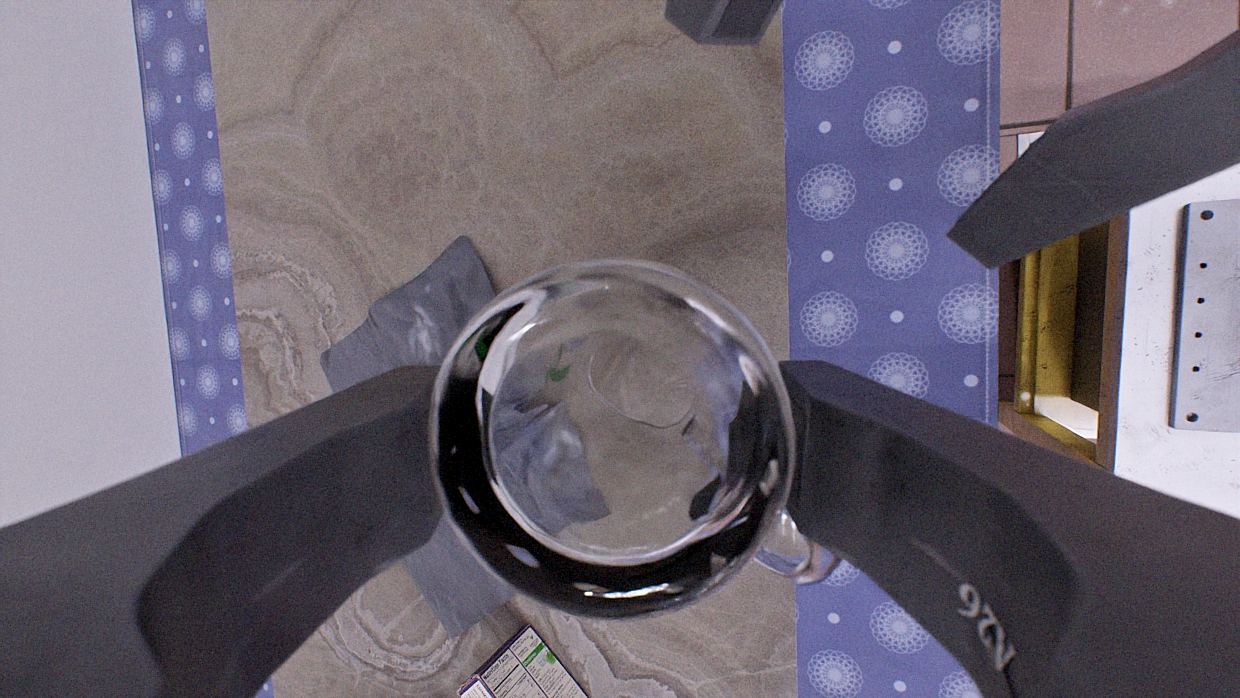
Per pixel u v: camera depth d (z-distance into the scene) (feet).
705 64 1.255
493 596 1.561
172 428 1.999
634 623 1.440
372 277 1.638
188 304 1.942
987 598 0.222
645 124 1.314
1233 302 1.624
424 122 1.528
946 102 1.108
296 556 0.245
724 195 1.266
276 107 1.709
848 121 1.172
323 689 1.865
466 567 1.578
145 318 1.927
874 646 1.247
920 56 1.116
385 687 1.766
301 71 1.663
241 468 0.232
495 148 1.459
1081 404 2.563
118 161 1.862
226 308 1.877
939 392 1.157
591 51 1.345
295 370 1.780
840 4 1.158
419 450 0.308
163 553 0.179
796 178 1.217
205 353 1.933
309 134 1.673
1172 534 0.186
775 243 1.236
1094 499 0.206
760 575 1.314
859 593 1.248
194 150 1.863
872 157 1.162
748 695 1.351
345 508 0.273
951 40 1.096
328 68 1.626
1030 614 0.193
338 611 1.808
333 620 1.820
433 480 0.328
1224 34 2.760
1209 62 0.227
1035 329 2.756
